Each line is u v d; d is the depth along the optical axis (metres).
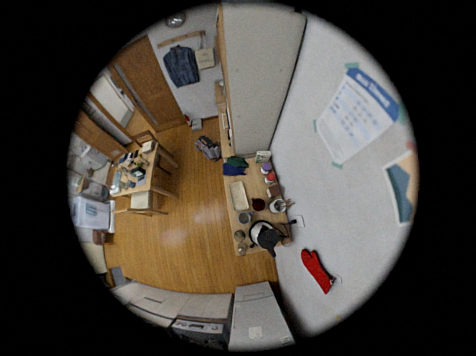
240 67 0.317
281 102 0.503
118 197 1.626
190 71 1.221
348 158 0.240
